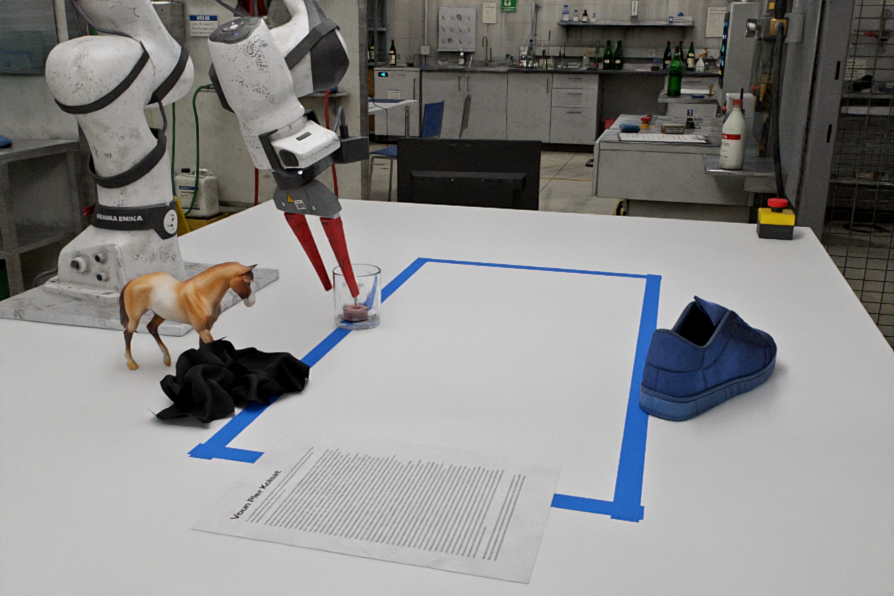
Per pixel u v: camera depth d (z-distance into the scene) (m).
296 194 1.171
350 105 5.524
